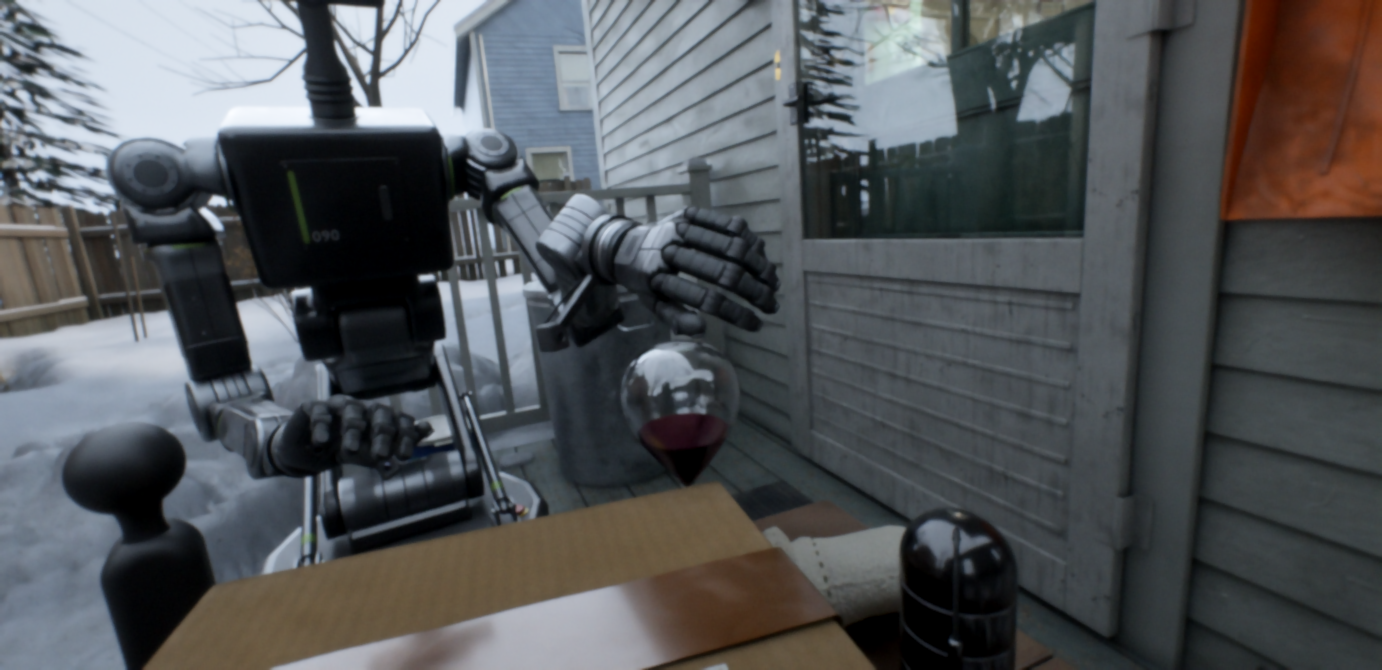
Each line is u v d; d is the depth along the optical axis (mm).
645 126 2826
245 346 819
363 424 454
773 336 1970
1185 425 842
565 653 200
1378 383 670
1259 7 652
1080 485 972
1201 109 770
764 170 1876
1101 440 928
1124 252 856
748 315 398
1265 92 676
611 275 499
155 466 279
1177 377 842
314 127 787
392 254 909
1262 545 799
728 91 2019
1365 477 698
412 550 279
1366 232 667
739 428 2122
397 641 214
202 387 779
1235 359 792
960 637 203
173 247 757
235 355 810
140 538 286
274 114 825
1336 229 690
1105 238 877
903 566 223
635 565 251
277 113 832
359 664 204
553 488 1766
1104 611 965
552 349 524
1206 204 780
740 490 1645
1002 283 1054
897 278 1302
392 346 1048
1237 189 686
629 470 1733
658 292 421
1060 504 1021
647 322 1673
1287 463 763
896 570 330
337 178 820
